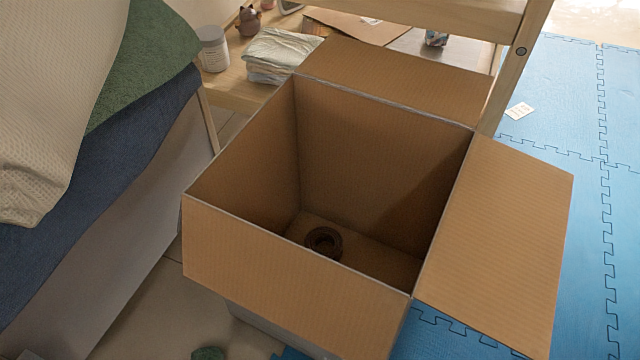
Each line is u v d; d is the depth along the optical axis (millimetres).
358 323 500
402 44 1201
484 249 499
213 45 1053
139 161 548
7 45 390
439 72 715
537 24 642
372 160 773
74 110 418
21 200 390
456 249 495
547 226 531
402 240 910
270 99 673
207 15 1282
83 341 624
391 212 858
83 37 436
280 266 516
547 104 1277
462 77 706
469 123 625
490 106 776
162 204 711
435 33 1154
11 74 387
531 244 512
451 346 811
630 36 1540
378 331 491
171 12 564
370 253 937
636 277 907
